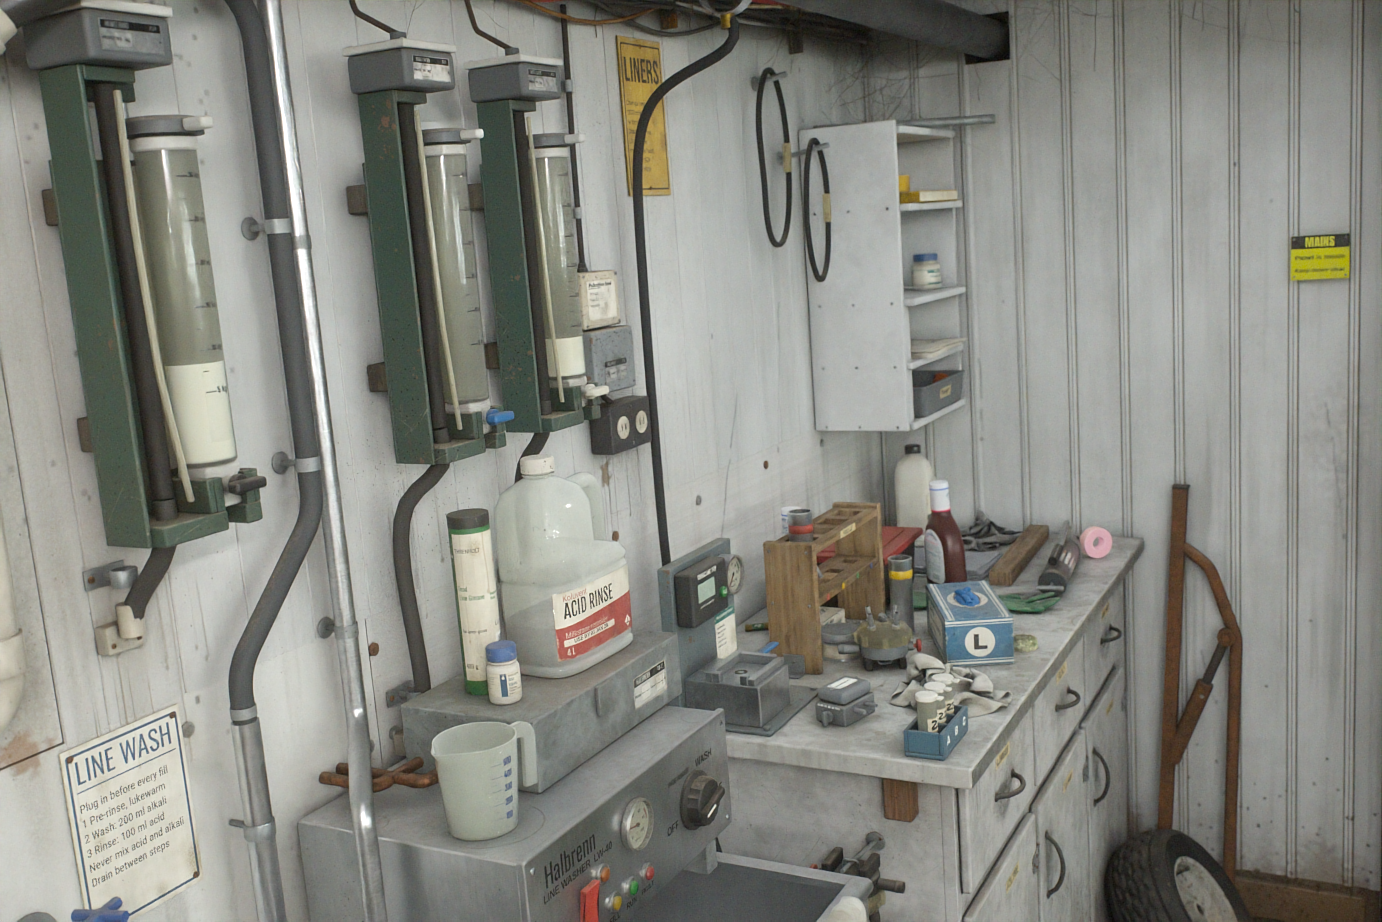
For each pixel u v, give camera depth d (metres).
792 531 2.399
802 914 1.878
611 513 2.290
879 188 2.883
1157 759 3.271
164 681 1.470
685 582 2.144
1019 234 3.186
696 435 2.555
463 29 1.911
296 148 1.565
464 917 1.517
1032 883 2.394
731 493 2.695
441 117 1.872
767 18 2.748
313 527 1.585
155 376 1.318
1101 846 2.937
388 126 1.615
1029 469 3.284
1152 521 3.169
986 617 2.351
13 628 1.198
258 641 1.513
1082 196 3.106
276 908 1.541
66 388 1.357
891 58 3.257
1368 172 2.823
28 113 1.315
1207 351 3.040
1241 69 2.900
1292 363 2.957
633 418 2.259
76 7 1.198
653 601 2.424
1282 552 3.045
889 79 3.149
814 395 3.047
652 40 2.384
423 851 1.528
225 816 1.550
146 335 1.307
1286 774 3.132
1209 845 3.250
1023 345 3.232
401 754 1.800
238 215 1.551
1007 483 3.319
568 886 1.534
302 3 1.635
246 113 1.559
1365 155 2.819
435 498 1.874
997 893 2.188
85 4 1.194
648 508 2.402
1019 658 2.391
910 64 3.234
